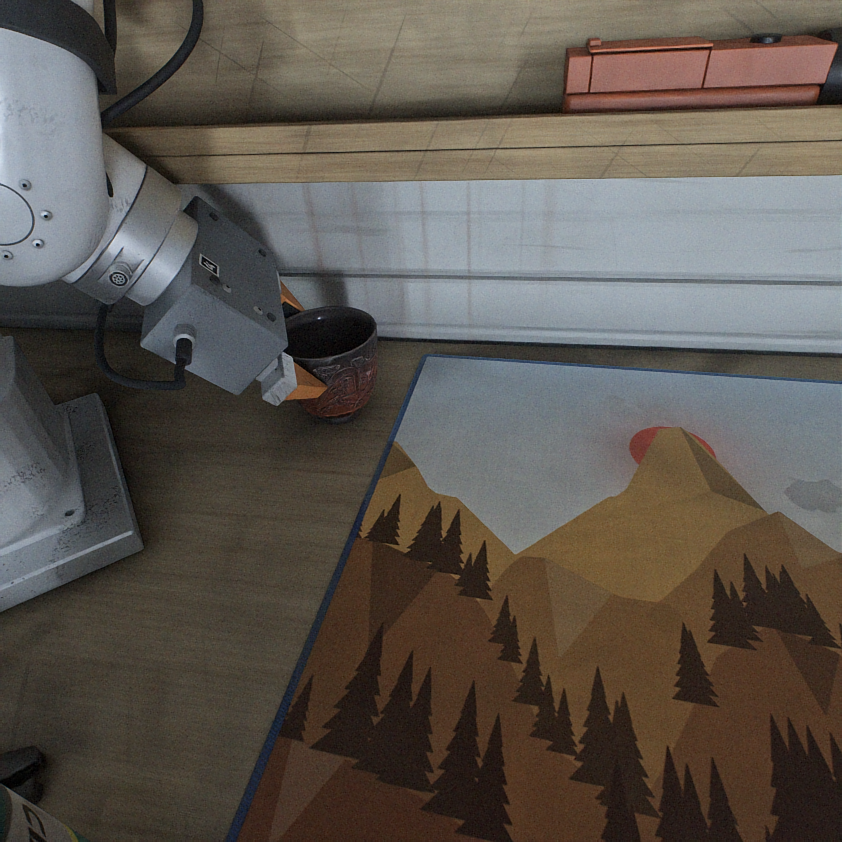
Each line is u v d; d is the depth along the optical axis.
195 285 0.282
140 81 0.385
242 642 0.284
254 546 0.332
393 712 0.251
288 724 0.250
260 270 0.357
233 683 0.267
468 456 0.381
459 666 0.266
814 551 0.304
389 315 0.503
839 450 0.363
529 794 0.223
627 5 0.315
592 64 0.285
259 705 0.258
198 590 0.310
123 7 0.358
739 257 0.419
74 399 0.433
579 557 0.310
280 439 0.409
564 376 0.447
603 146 0.282
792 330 0.447
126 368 0.500
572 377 0.445
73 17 0.195
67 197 0.222
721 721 0.240
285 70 0.365
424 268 0.468
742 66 0.275
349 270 0.487
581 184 0.406
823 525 0.317
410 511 0.345
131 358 0.513
